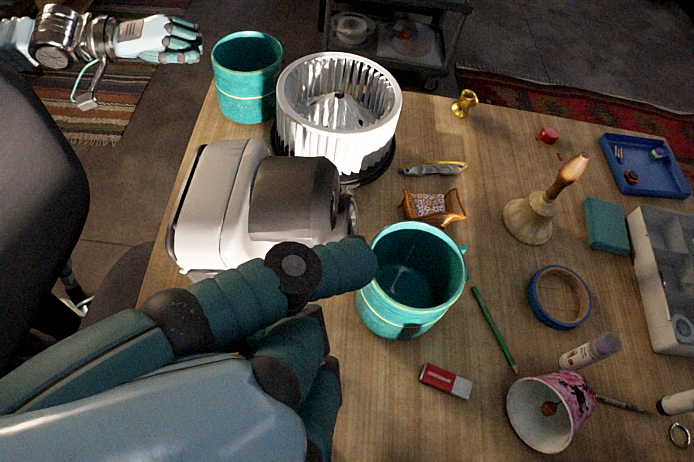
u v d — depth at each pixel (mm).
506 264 577
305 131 496
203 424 63
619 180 677
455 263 461
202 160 301
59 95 1666
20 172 508
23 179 516
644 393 493
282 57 601
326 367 117
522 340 519
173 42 521
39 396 60
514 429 458
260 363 78
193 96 1734
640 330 541
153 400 63
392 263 547
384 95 558
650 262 561
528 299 549
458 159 672
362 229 583
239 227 265
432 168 648
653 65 2319
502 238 600
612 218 620
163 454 58
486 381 487
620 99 2060
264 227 268
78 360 66
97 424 58
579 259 594
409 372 485
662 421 475
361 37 1773
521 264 579
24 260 540
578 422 397
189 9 2083
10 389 61
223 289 89
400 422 454
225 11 2096
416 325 451
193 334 81
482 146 694
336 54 567
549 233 602
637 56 2347
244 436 65
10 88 472
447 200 581
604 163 710
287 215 266
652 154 729
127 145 1562
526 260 584
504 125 729
